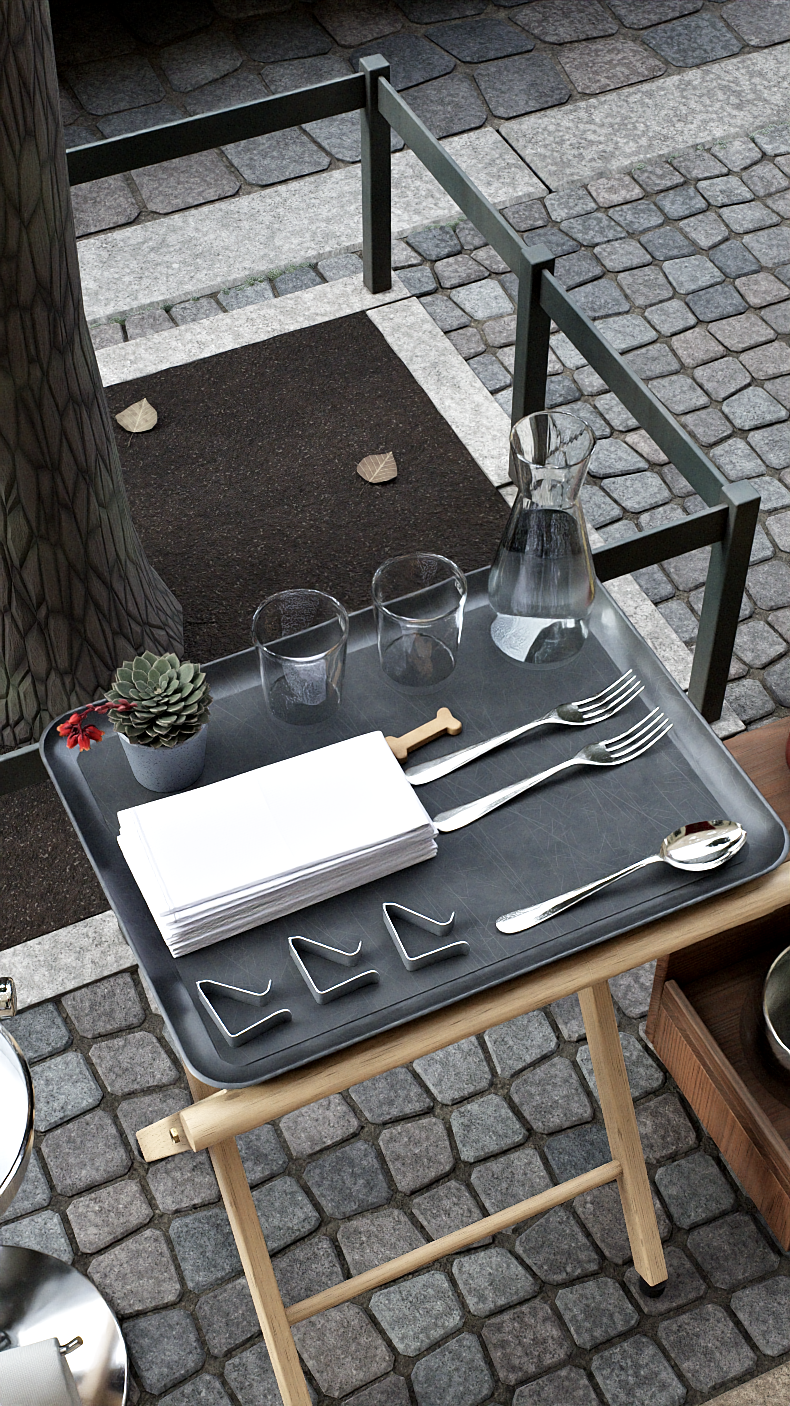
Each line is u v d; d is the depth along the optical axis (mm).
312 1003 1366
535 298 2399
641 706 1539
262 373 2783
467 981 1377
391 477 2635
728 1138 1979
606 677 1558
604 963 1398
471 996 1378
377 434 2703
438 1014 1368
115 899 1406
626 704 1530
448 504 2612
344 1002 1367
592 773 1496
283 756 1507
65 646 2290
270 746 1513
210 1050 1343
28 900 2205
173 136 2575
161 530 2580
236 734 1521
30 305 1968
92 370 2129
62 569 2215
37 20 1771
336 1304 1771
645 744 1514
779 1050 1910
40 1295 1893
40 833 2264
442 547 2561
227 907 1373
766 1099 1936
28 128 1823
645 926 1415
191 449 2681
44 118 1843
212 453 2675
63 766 1496
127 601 2330
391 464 2656
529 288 2387
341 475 2650
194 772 1480
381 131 2699
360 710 1536
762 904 1435
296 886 1392
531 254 2369
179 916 1364
